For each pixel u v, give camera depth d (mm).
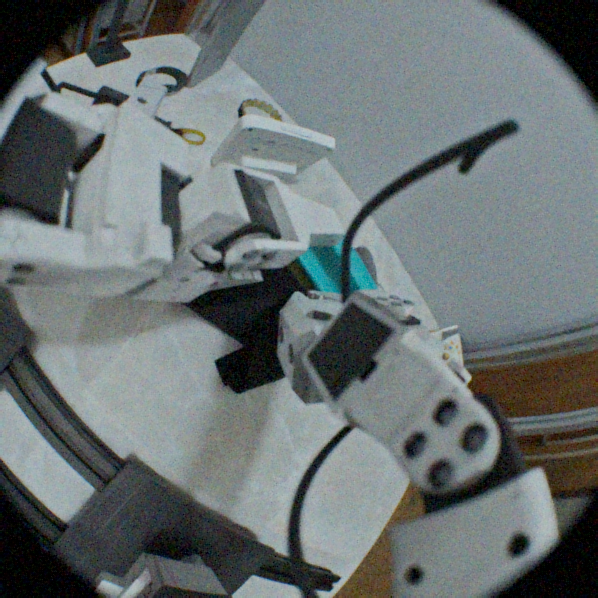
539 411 670
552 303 292
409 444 54
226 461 210
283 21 247
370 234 406
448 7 132
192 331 225
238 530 192
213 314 209
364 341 75
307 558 217
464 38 157
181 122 259
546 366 564
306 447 260
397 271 426
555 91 127
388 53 227
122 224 57
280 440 246
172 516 139
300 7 219
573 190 187
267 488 223
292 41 270
